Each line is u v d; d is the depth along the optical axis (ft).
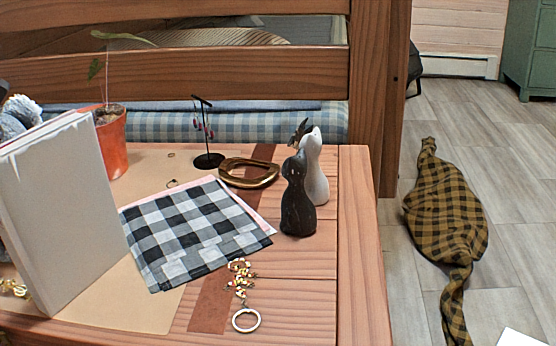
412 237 4.311
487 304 3.446
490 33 8.998
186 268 1.518
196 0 2.347
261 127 3.004
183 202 1.876
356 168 2.287
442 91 8.595
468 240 3.962
